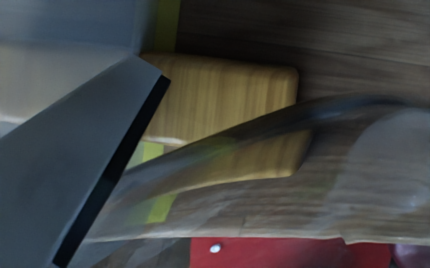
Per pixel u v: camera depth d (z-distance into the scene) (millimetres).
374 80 243
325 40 243
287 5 243
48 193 60
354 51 242
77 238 73
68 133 70
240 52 249
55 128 70
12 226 54
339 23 241
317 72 245
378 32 239
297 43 245
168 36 252
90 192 64
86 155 69
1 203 56
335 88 245
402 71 240
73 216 60
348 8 240
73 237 73
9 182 58
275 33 245
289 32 245
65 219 59
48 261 53
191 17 249
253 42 247
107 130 75
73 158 67
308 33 244
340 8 240
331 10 241
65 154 67
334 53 243
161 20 251
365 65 242
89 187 64
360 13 239
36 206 58
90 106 77
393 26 238
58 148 67
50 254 54
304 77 246
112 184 69
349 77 244
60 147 67
